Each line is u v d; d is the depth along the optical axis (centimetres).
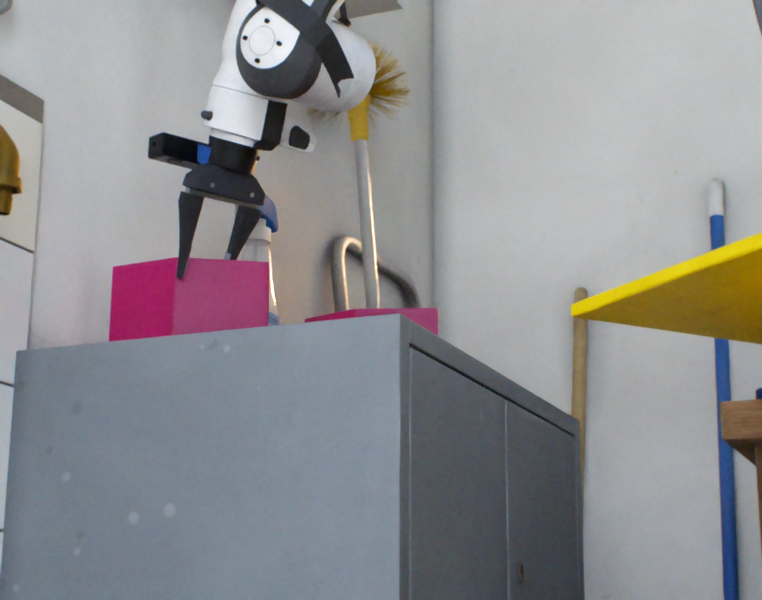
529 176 269.9
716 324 128.4
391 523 130.5
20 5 159.6
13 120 155.2
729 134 256.6
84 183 167.9
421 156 272.6
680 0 266.5
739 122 256.4
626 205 261.0
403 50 269.1
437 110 281.0
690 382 248.6
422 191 271.3
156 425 142.8
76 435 146.3
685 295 118.9
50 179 161.7
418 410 137.2
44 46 163.1
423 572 134.4
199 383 142.0
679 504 244.4
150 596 138.5
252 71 148.4
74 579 142.3
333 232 231.8
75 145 166.9
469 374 151.6
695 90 261.1
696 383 248.2
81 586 141.8
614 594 245.0
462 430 148.0
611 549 247.1
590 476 251.6
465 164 275.8
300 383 137.6
